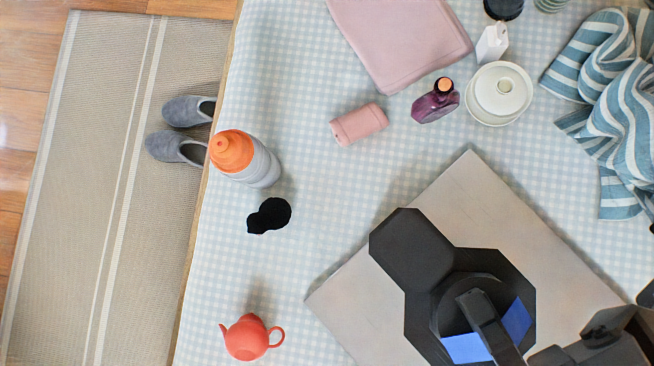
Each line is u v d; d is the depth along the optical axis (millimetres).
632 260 707
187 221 1329
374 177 769
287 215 732
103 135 1393
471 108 750
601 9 718
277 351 744
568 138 745
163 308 1300
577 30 769
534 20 779
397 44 792
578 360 276
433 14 794
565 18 774
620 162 619
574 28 770
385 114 780
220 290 767
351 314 722
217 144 575
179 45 1410
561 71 753
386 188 764
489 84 701
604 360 270
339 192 771
